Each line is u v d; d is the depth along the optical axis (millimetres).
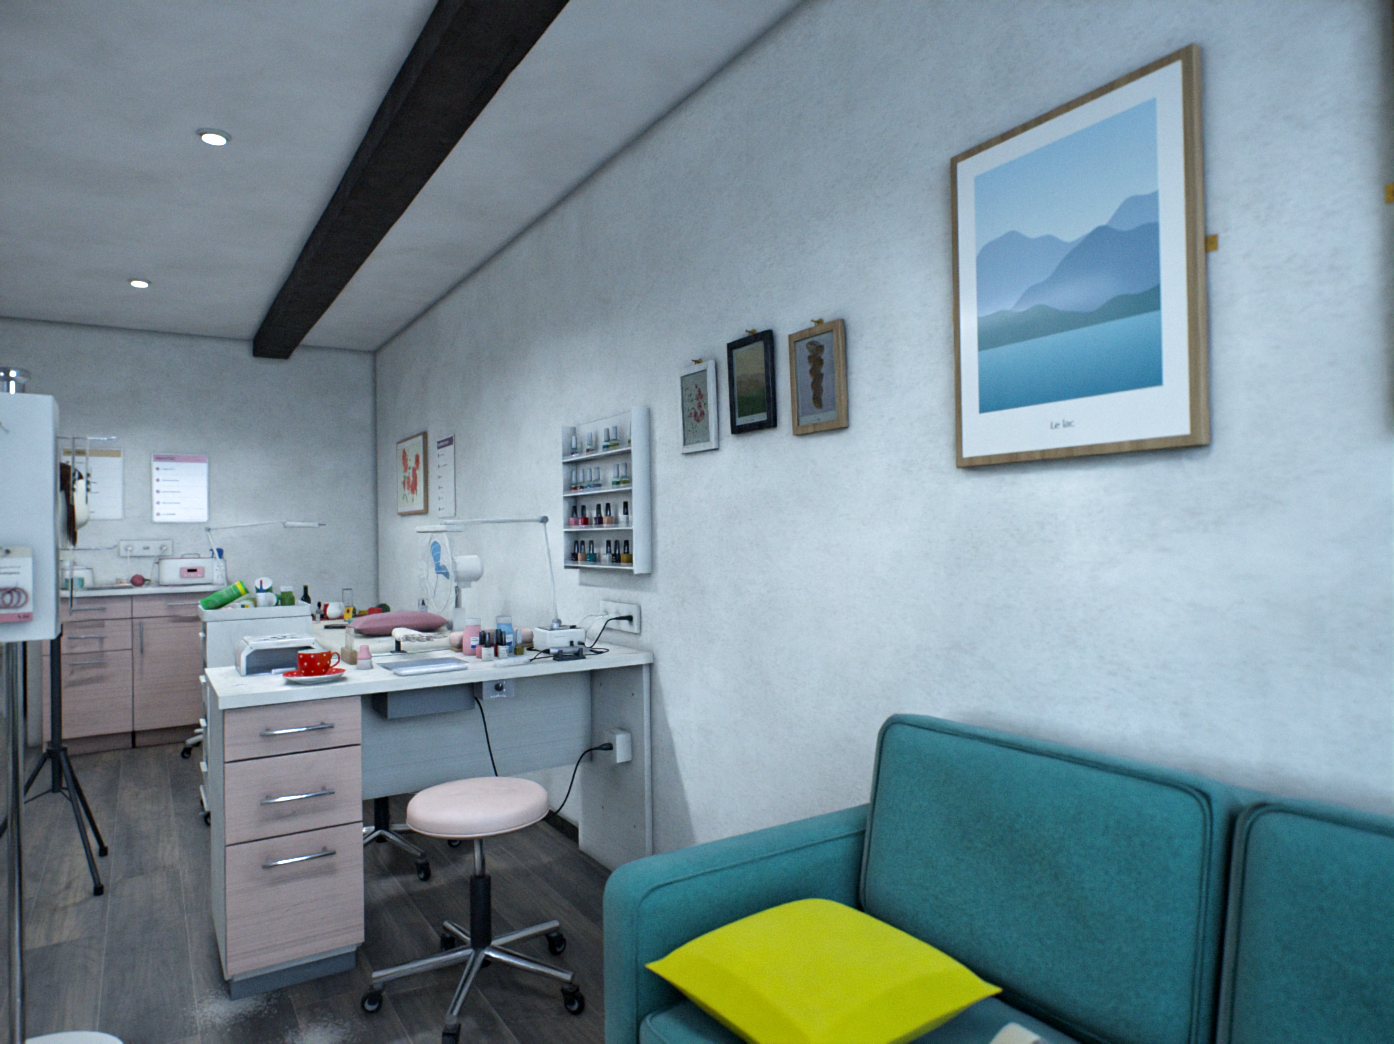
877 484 1882
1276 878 994
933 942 1359
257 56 2272
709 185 2426
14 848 1796
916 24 1777
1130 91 1372
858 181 1924
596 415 3039
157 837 3328
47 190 3109
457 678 2380
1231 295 1269
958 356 1666
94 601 4668
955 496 1702
